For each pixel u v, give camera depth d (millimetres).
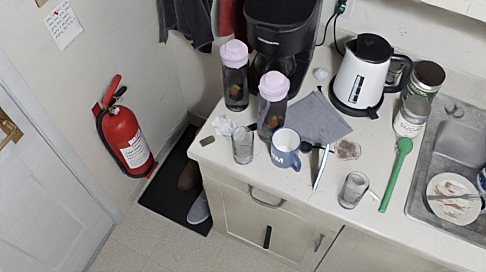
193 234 1911
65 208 1493
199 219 1907
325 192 1041
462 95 1221
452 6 706
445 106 1187
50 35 1094
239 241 1766
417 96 1066
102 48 1342
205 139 1140
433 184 1216
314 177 1067
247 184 1197
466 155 1243
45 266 1481
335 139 1129
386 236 970
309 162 1093
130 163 1567
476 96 1196
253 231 1575
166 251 1864
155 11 1559
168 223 1944
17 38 987
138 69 1611
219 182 1292
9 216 1204
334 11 1226
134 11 1430
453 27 1071
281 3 987
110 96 1321
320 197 1033
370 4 1147
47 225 1412
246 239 1716
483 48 1074
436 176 1230
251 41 1045
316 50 1336
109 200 1755
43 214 1368
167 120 2050
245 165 1091
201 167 1259
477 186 1224
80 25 1189
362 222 991
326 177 1066
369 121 1167
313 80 1260
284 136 1076
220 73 1796
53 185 1362
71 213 1541
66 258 1606
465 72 1158
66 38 1157
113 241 1892
